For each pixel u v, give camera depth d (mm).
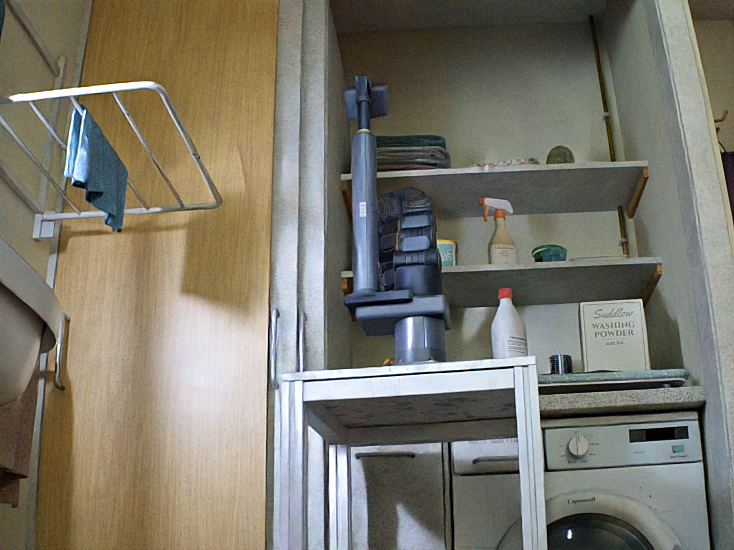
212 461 2044
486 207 2703
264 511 1995
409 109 3128
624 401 2122
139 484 2040
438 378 1632
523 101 3100
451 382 1625
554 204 2886
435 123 3100
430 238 1941
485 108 3103
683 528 2057
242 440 2055
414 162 2776
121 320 2183
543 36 3185
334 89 2653
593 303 2347
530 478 1546
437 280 1897
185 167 2311
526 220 2948
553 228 2930
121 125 2375
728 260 2068
